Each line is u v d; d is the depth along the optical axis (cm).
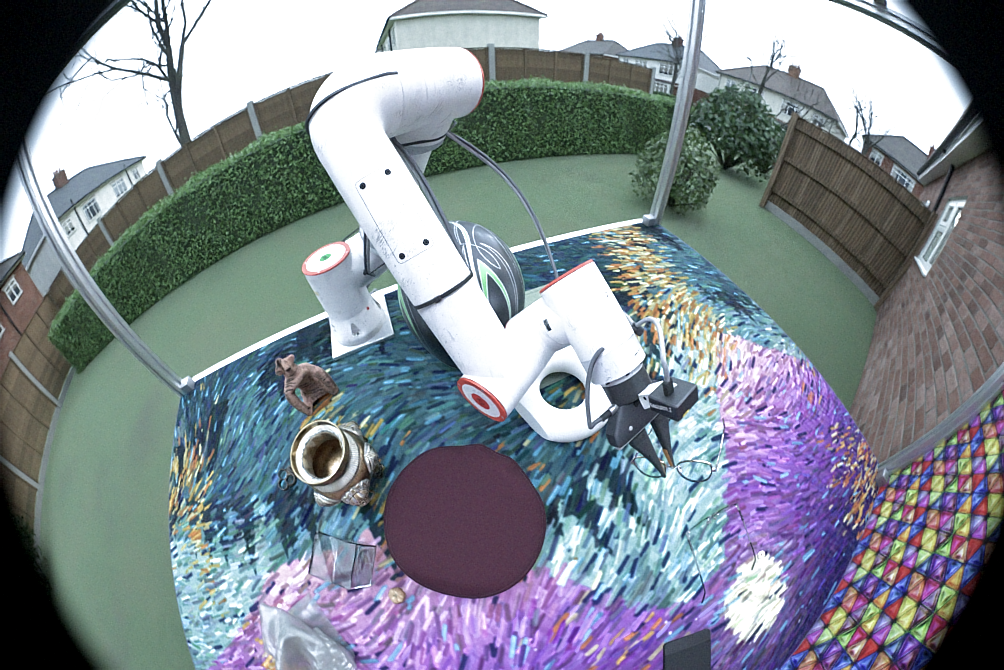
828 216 235.8
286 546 37.1
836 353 153.8
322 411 55.8
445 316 30.9
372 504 44.5
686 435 51.3
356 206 24.9
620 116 372.6
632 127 395.3
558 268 83.8
